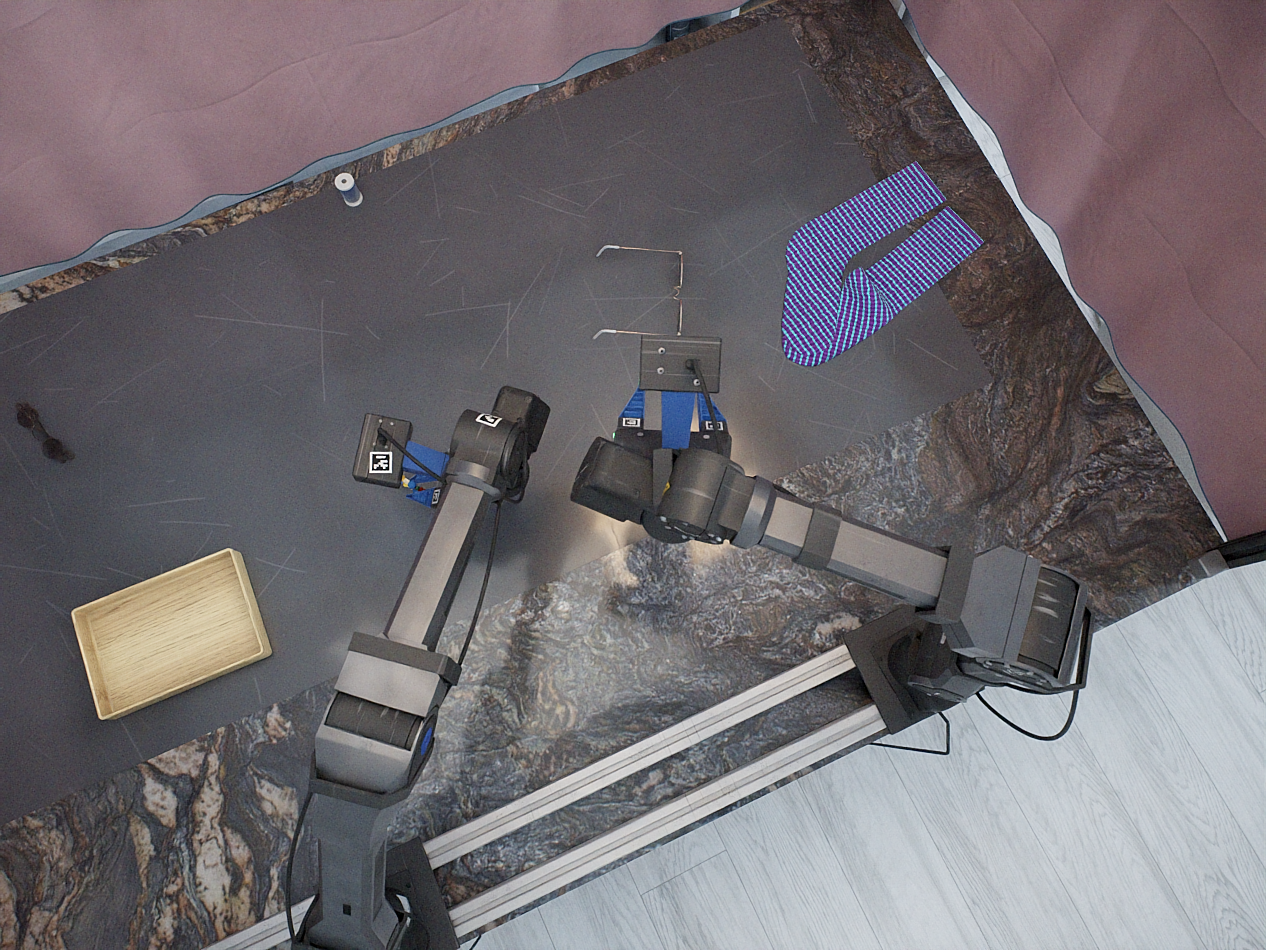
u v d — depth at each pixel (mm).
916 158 1323
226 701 1115
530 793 1066
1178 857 1861
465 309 1251
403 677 766
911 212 1296
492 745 1107
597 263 1272
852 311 1254
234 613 1139
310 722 1111
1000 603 680
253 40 1075
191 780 1092
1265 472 1080
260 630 1117
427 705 760
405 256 1270
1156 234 1096
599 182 1304
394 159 1310
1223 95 930
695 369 707
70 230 1218
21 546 1160
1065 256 1277
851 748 1112
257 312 1246
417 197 1294
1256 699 1944
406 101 1260
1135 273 1160
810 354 1235
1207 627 1981
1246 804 1889
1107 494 1199
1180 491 1201
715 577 1163
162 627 1133
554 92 1342
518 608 1150
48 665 1123
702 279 1268
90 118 1062
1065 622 692
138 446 1195
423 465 869
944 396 1229
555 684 1127
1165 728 1926
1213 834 1873
